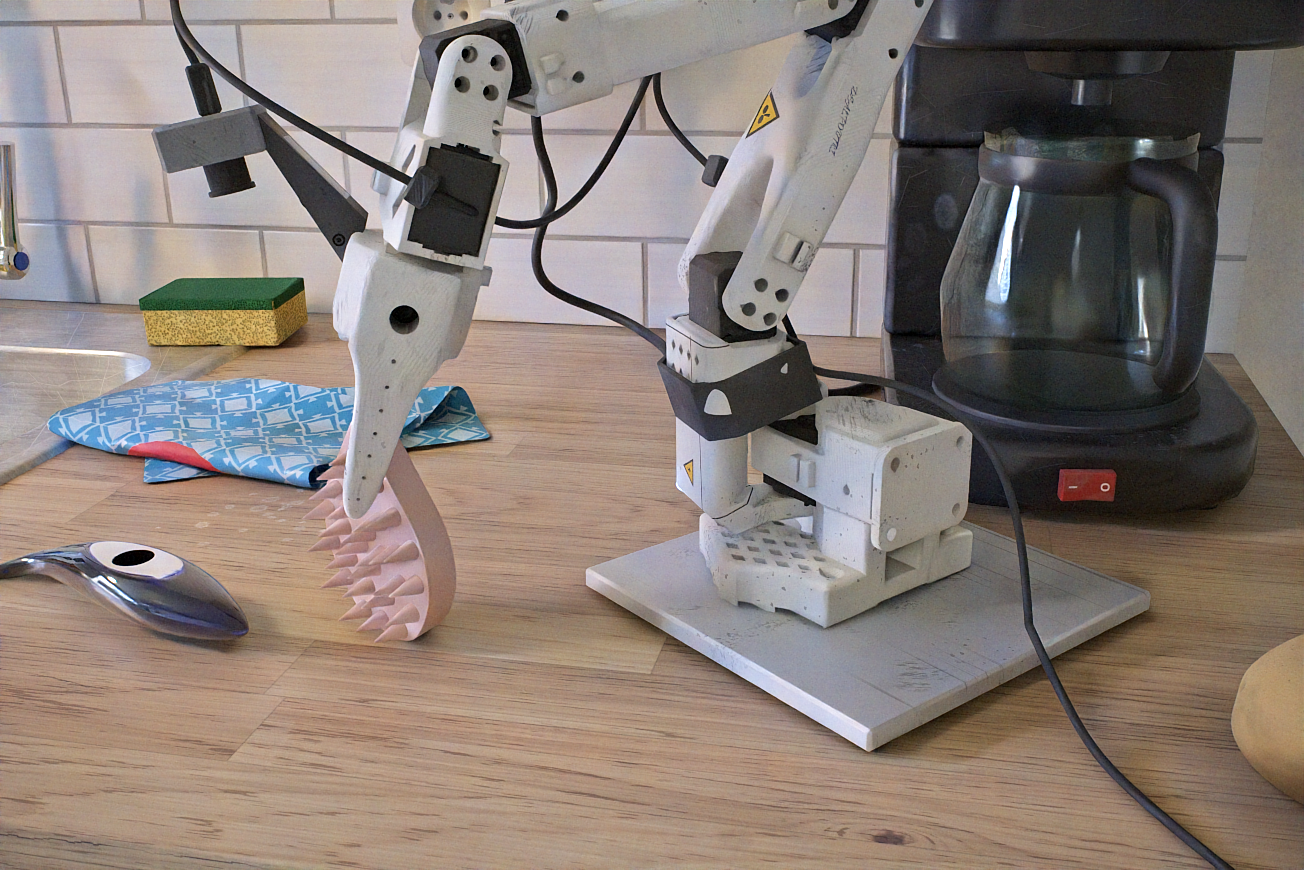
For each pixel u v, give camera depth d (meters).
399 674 0.495
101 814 0.415
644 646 0.512
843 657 0.480
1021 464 0.607
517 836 0.401
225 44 0.963
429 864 0.389
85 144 1.015
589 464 0.701
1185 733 0.449
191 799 0.422
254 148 0.462
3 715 0.471
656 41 0.454
